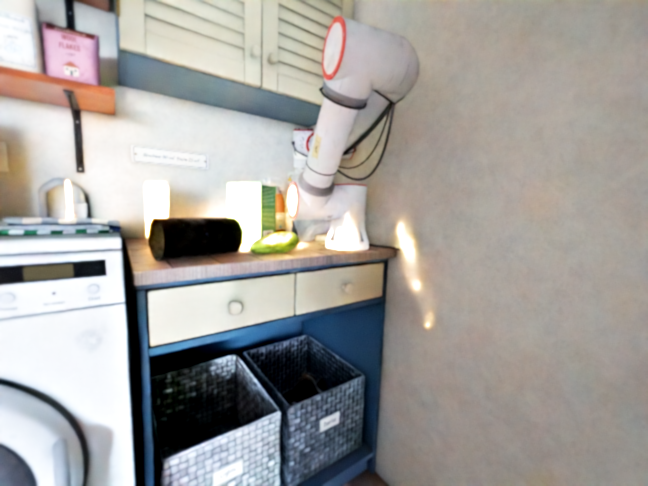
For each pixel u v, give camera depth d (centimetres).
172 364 118.1
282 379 139.9
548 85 64.5
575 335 62.6
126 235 104.7
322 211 90.6
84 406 53.0
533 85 66.8
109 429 55.7
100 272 51.7
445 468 89.8
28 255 46.3
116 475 57.4
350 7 111.9
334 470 104.4
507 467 75.0
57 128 91.0
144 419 64.0
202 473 78.3
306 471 100.0
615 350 57.6
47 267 47.5
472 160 78.9
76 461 50.6
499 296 74.8
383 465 111.7
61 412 51.8
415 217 94.7
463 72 79.8
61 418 49.9
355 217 94.5
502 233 73.5
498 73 72.7
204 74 87.4
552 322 65.8
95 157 97.1
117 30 81.2
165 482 72.9
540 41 65.3
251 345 137.6
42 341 48.6
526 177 68.7
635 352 55.4
